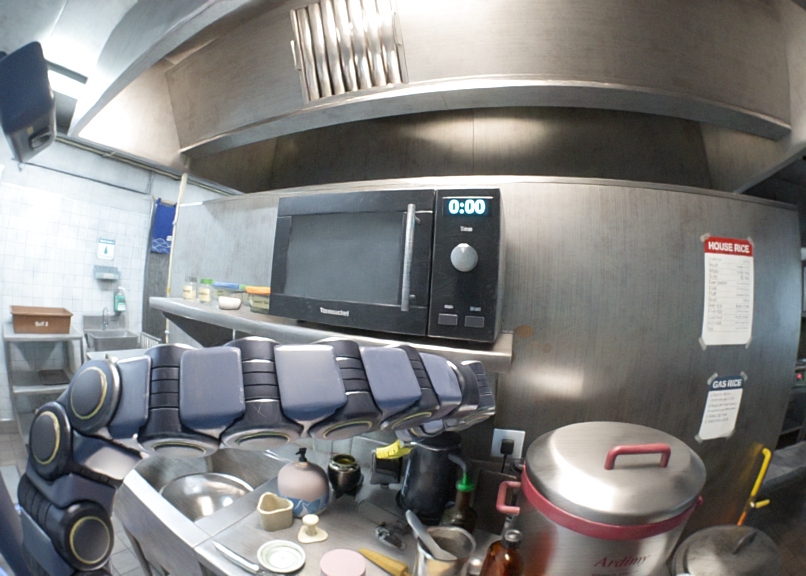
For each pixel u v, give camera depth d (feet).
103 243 6.851
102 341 5.934
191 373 0.536
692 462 1.005
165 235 8.767
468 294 1.708
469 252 1.652
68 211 5.671
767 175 2.046
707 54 1.667
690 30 1.638
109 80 1.976
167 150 4.307
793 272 1.518
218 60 3.553
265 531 1.775
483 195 1.717
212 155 5.234
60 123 4.806
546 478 1.292
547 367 2.555
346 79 3.230
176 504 2.363
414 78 3.006
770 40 1.044
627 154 4.252
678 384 2.060
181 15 1.472
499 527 1.902
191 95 3.973
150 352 0.547
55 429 0.363
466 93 2.951
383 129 5.875
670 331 2.151
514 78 2.663
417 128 5.626
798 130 1.238
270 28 3.138
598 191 2.489
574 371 2.462
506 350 1.680
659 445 1.081
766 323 1.672
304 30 3.053
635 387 2.230
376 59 3.018
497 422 2.661
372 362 0.722
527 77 2.612
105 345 6.020
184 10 1.472
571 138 4.624
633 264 2.339
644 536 0.810
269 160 6.720
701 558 0.983
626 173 4.255
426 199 1.833
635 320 2.296
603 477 1.114
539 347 2.598
